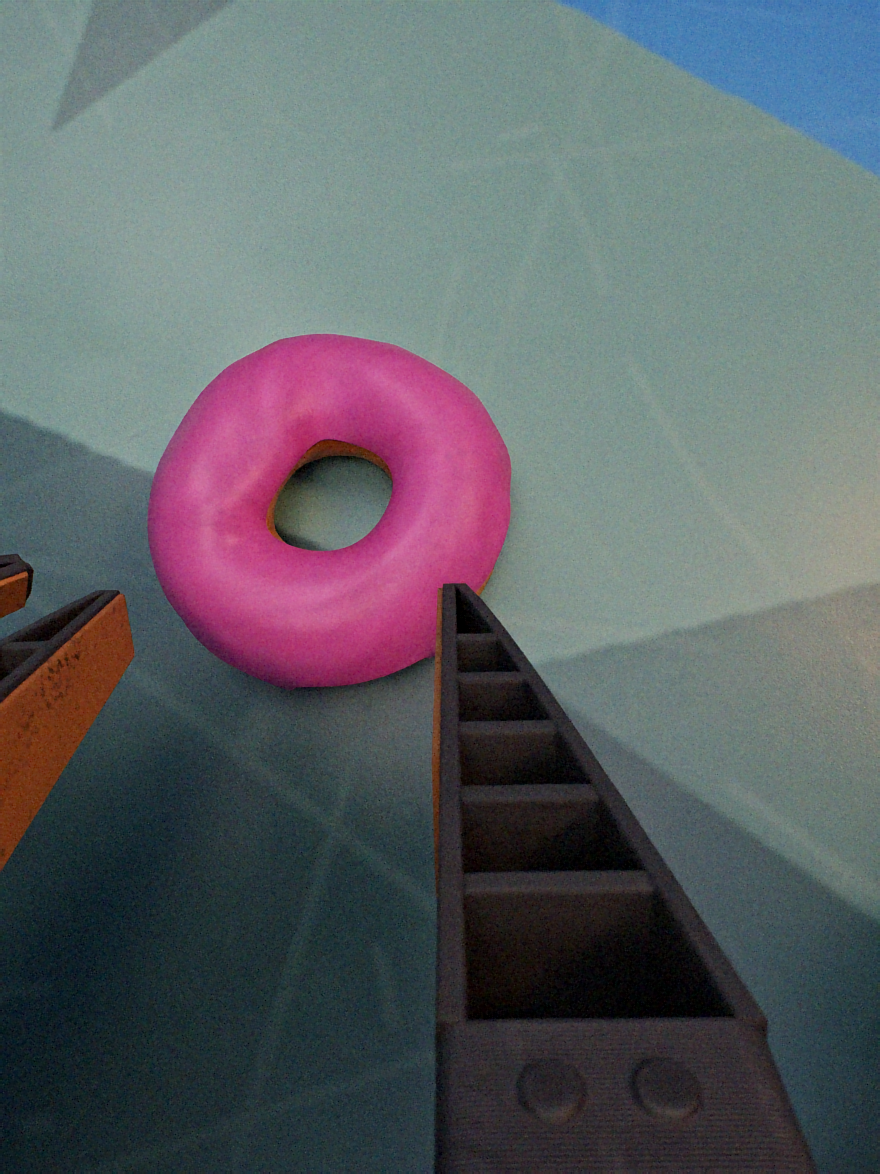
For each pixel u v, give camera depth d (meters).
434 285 0.285
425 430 0.237
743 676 0.259
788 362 0.274
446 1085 0.062
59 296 0.291
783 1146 0.057
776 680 0.258
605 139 0.291
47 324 0.289
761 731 0.256
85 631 0.152
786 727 0.256
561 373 0.278
